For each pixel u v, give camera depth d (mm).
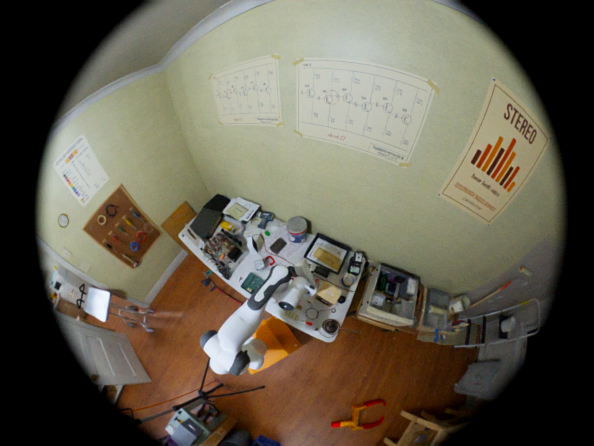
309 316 924
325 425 597
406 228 827
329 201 1014
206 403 639
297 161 903
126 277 991
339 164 781
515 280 372
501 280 493
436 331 732
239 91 681
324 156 790
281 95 624
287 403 816
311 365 1137
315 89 538
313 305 976
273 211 1462
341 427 555
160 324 1195
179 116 1082
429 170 533
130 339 851
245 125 866
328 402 818
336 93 515
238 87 661
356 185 820
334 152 743
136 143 827
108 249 749
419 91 339
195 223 1346
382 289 1087
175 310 1384
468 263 668
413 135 477
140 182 1027
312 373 1073
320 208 1108
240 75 594
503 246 407
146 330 982
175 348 1044
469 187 439
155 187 1227
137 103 629
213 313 1459
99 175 546
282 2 218
